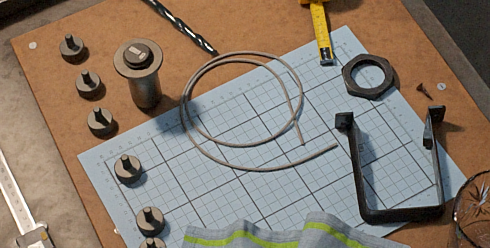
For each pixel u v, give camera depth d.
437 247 0.957
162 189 1.003
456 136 1.018
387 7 1.108
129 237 0.977
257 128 1.033
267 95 1.053
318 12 1.099
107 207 0.996
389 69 1.051
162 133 1.037
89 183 1.015
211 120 1.041
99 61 1.092
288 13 1.111
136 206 0.995
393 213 0.963
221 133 1.033
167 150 1.026
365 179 0.996
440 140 1.017
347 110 1.038
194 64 1.083
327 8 1.112
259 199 0.991
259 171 1.007
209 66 1.076
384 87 1.040
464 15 2.224
